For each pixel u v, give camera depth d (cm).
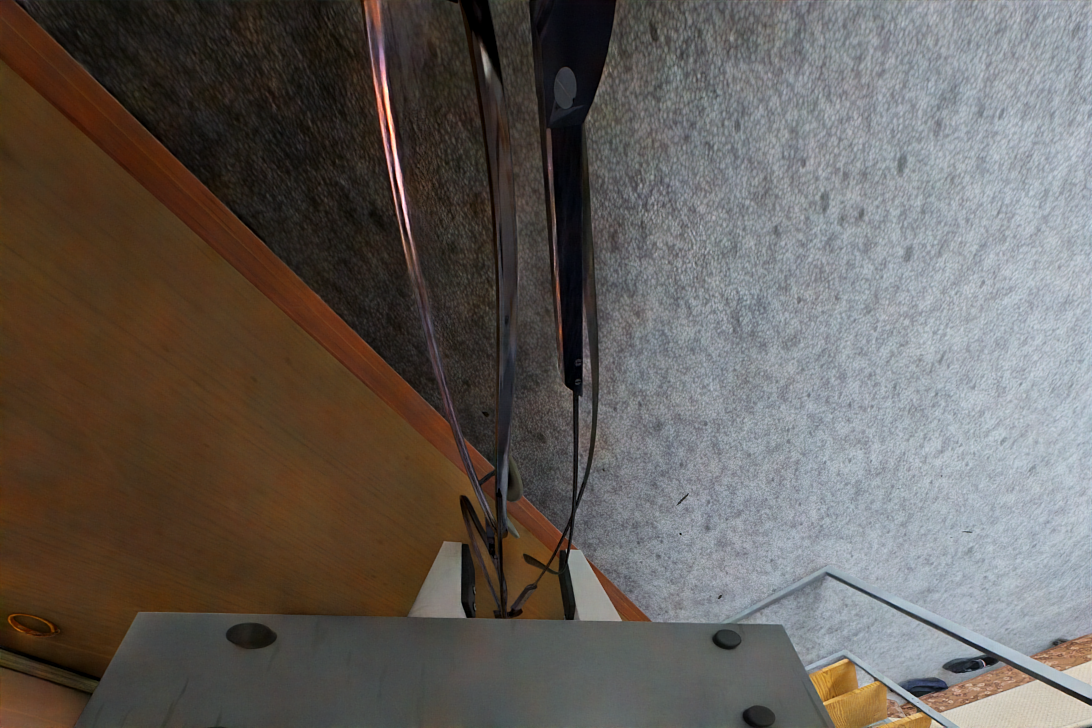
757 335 59.1
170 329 14.2
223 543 21.2
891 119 44.2
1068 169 49.6
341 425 17.5
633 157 43.6
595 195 45.4
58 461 17.0
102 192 11.7
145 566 21.6
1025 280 58.6
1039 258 56.7
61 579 21.4
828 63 40.5
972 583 120.4
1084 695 57.2
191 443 17.2
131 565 21.4
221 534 20.7
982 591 124.9
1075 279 59.5
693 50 38.7
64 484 17.7
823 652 141.2
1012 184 50.0
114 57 34.6
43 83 10.3
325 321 15.3
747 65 39.9
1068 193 51.5
